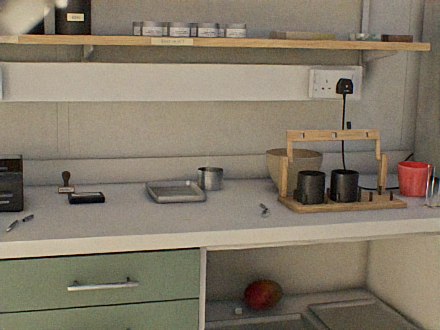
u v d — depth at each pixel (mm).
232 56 2226
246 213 1863
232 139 2281
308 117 2339
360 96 2152
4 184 1787
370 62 2362
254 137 2301
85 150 2157
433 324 2079
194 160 2243
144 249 1656
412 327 2131
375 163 2425
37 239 1587
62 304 1628
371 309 2300
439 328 2048
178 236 1672
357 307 2315
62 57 2081
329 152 2386
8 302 1591
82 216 1791
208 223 1758
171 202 1952
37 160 2111
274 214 1860
